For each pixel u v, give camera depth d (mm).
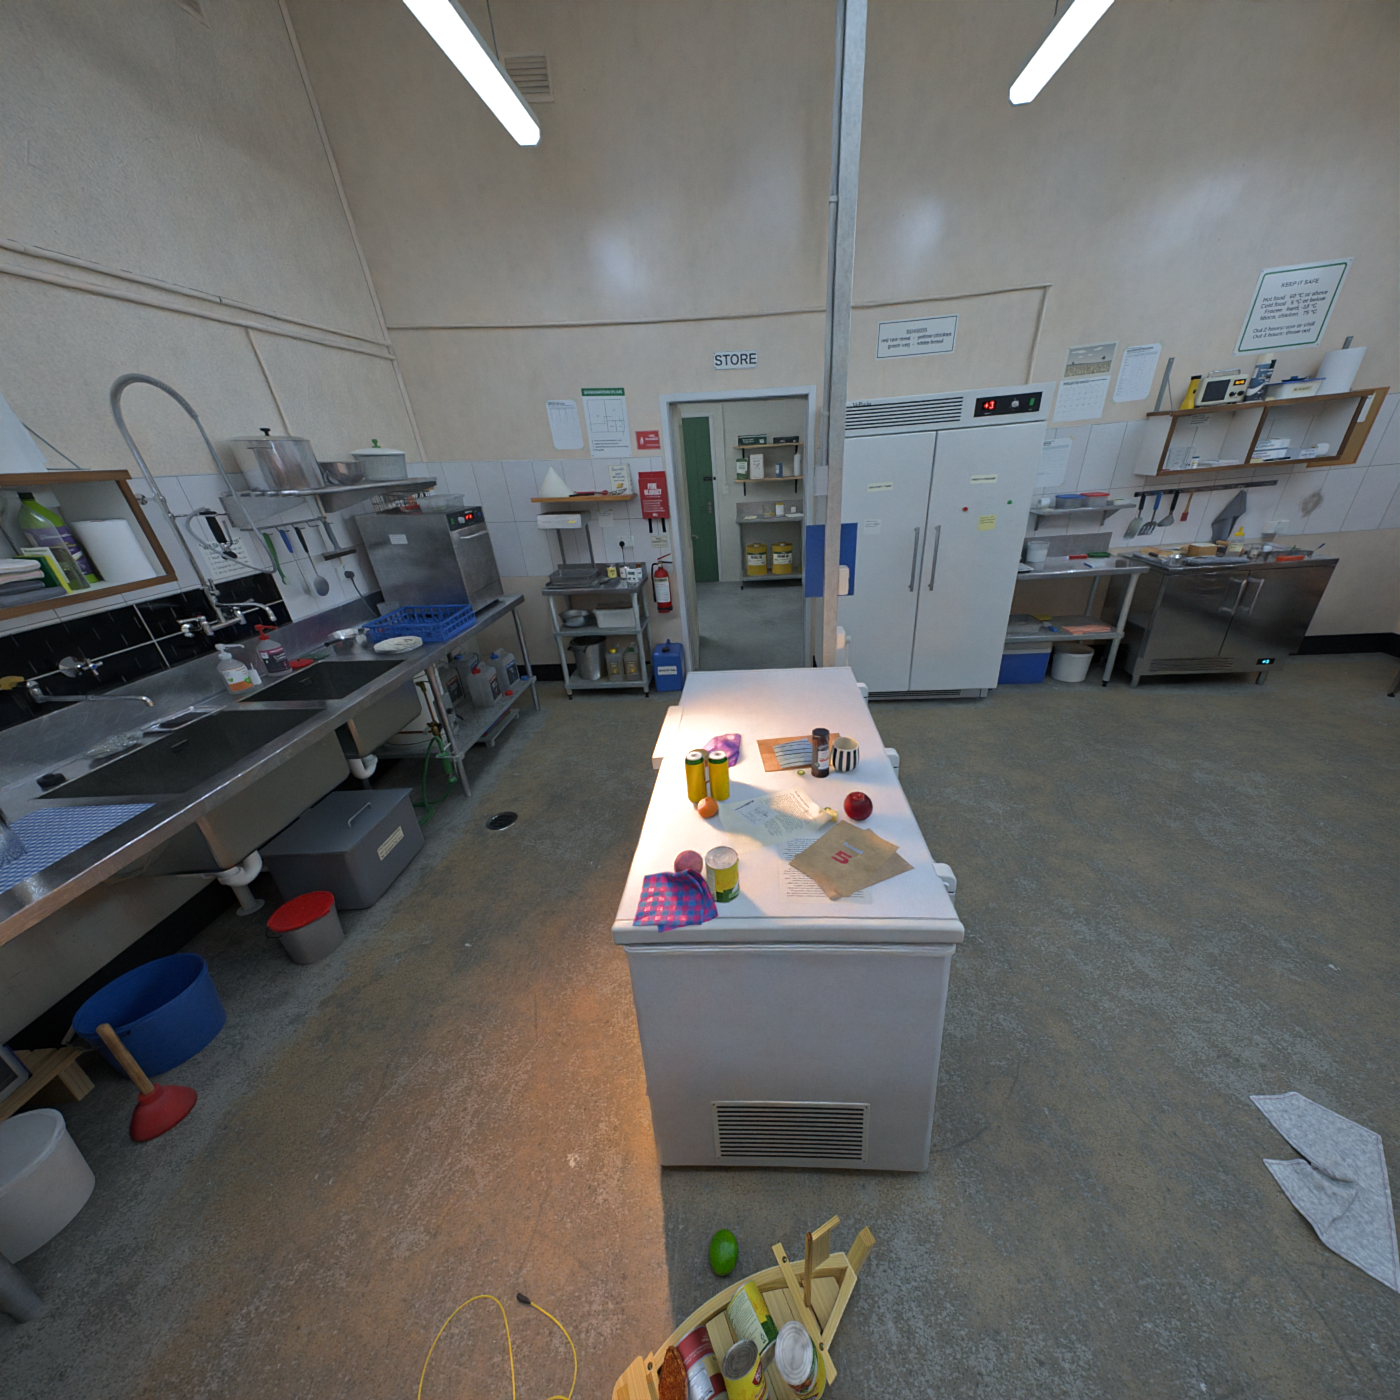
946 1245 1488
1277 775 3211
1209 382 3724
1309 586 3825
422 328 3887
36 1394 1408
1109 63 3304
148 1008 2140
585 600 4625
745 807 1627
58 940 2118
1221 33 3261
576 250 3678
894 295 3715
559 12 3283
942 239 3601
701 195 3549
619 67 3353
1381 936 2279
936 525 3574
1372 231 3581
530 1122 1771
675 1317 1401
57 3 2300
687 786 1645
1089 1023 1970
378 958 2353
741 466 7243
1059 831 2835
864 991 1312
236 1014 2189
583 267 3711
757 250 3643
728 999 1340
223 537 2494
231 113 2952
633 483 4222
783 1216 1543
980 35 3267
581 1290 1451
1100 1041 1918
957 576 3705
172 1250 1602
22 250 2103
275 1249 1577
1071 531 4281
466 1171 1679
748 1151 1572
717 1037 1396
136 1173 1767
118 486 2093
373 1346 1407
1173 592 3857
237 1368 1404
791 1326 1248
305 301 3274
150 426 2451
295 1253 1566
